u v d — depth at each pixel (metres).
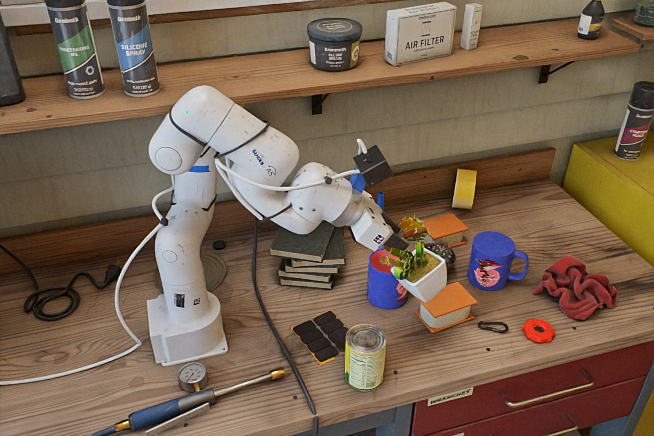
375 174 1.001
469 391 1.277
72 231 1.427
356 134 1.549
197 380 1.153
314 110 1.457
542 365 1.249
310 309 1.343
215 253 1.500
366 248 1.517
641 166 1.660
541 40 1.410
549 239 1.547
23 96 1.138
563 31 1.459
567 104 1.699
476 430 1.369
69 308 1.339
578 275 1.370
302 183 0.996
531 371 1.249
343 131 1.520
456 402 1.285
